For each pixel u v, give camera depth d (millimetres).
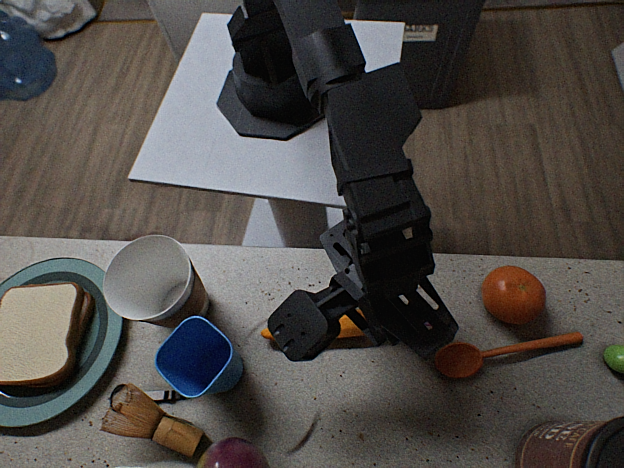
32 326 472
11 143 1908
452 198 1553
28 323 474
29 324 474
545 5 1954
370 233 268
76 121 1930
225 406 447
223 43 822
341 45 291
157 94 1956
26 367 452
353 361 454
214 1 1567
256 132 700
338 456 415
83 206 1708
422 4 1313
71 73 2084
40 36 2241
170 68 2028
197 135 722
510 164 1594
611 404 412
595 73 1749
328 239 403
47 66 2126
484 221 1499
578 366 430
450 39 1423
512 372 433
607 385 420
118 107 1944
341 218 1549
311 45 291
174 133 729
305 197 643
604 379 422
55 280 521
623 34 1829
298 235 1112
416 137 1695
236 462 359
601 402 413
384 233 272
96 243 555
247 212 1615
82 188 1750
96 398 464
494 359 441
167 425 412
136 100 1952
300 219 1029
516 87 1759
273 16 574
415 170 1625
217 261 525
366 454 413
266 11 568
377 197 268
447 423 418
